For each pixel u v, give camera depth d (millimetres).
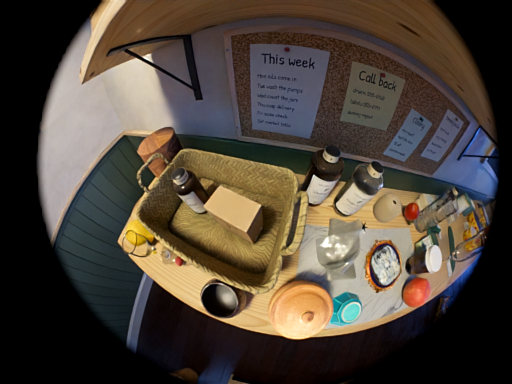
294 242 134
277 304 125
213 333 415
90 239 212
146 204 209
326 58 173
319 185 258
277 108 273
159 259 207
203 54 211
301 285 146
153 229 174
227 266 197
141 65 222
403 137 220
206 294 162
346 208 274
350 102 218
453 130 120
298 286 145
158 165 273
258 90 251
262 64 209
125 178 549
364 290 161
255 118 304
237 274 166
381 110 203
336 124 264
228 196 209
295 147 335
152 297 501
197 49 201
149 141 275
